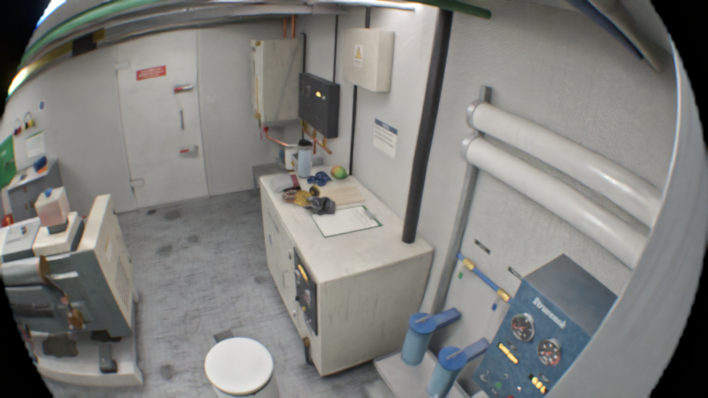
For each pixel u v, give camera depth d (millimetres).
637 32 317
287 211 1876
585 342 621
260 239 3102
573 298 734
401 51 1615
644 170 652
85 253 1272
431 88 1322
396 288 1646
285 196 1954
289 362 1950
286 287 1960
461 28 1213
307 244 1620
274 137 3815
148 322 2044
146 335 1935
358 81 1872
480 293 1398
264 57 2677
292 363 1945
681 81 66
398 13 1559
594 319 655
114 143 2939
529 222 1110
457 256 1423
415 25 1467
